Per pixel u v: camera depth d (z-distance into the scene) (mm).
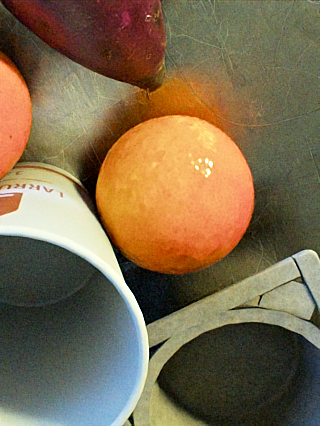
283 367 423
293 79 376
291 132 385
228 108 379
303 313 365
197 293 409
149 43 333
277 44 371
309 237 403
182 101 377
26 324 380
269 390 427
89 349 349
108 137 381
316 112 382
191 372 421
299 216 399
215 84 375
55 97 373
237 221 340
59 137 379
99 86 372
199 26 366
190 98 377
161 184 327
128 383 306
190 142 333
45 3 310
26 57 366
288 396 422
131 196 332
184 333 365
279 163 389
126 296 284
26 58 367
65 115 376
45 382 345
